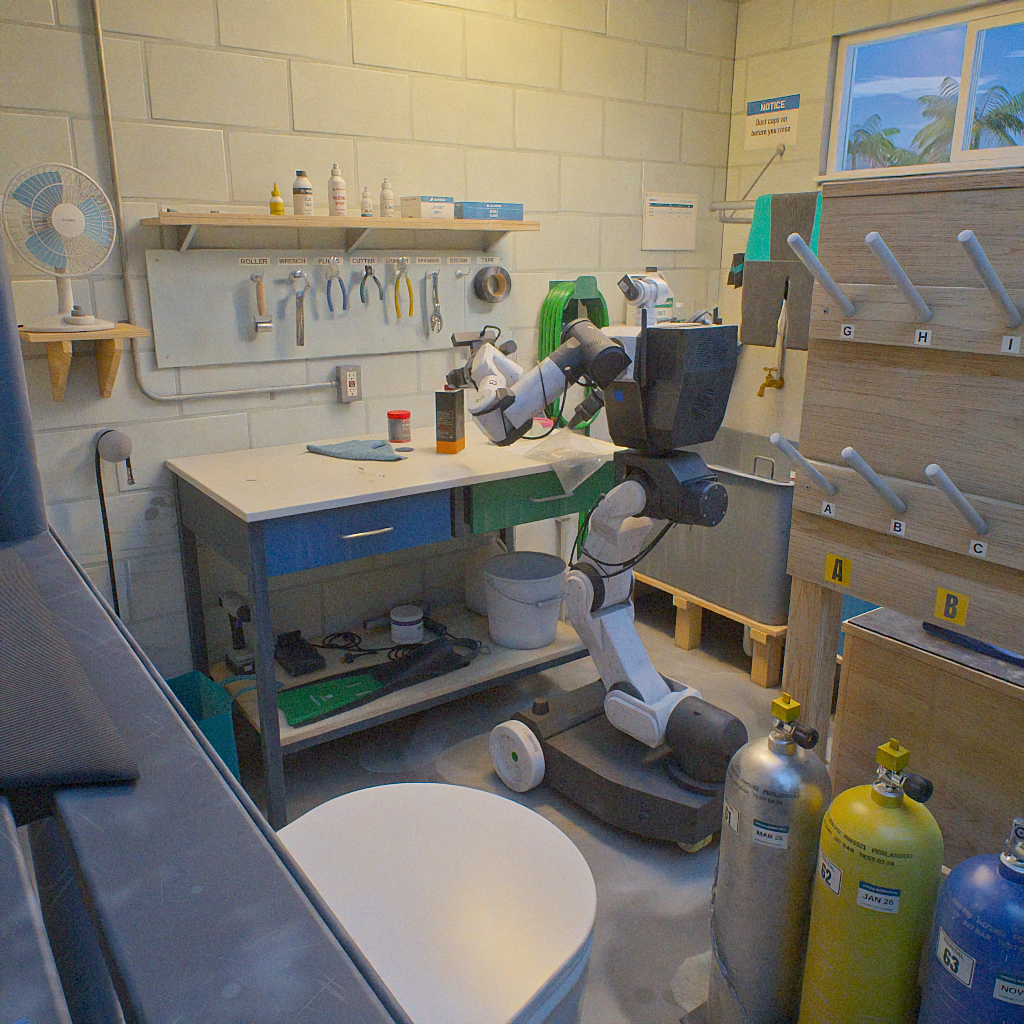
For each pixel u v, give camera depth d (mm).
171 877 257
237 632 2784
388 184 2724
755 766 1559
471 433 3029
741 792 1561
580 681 3224
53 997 216
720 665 3350
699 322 2331
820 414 1536
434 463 2599
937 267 1328
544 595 2904
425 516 2440
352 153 2765
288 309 2745
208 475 2456
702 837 2248
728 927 1644
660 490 2215
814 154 3362
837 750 1815
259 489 2312
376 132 2793
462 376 2441
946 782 1627
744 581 3156
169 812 287
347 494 2266
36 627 411
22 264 2324
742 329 3315
